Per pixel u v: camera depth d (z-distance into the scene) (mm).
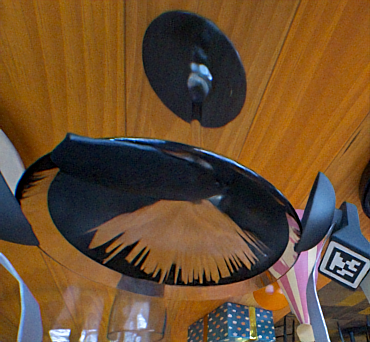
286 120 223
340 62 190
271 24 165
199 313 589
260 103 207
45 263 342
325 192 103
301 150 252
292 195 304
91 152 63
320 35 174
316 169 275
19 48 157
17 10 143
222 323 540
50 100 183
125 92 186
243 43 172
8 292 389
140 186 84
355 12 167
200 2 152
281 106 212
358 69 196
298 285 311
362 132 245
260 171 266
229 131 223
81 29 154
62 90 179
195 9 154
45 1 142
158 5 150
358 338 4786
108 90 183
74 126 200
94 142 60
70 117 194
